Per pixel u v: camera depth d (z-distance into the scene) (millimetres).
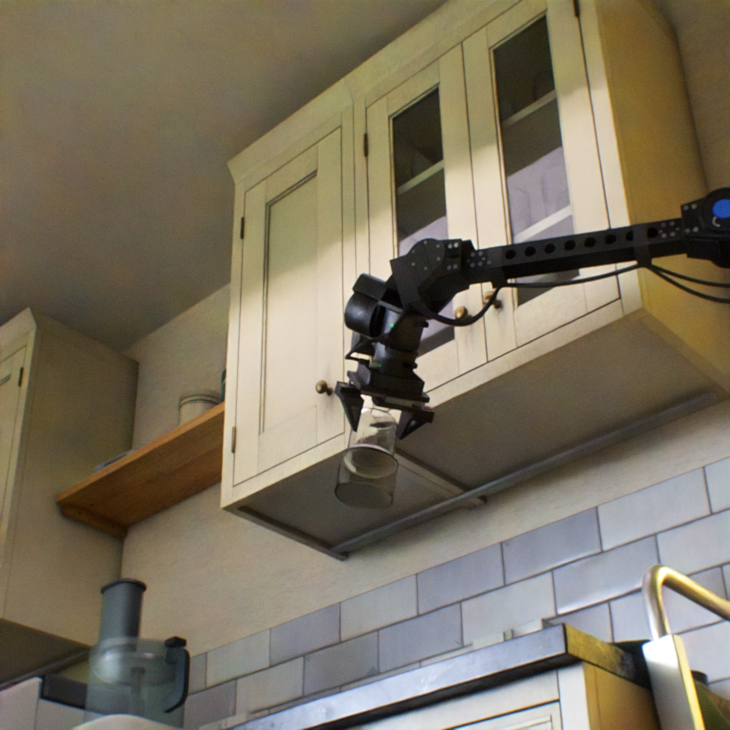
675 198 1921
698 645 1770
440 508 2163
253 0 2286
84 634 2769
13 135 2585
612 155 1802
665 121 2021
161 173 2694
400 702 1317
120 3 2288
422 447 2013
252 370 2257
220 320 3011
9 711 2199
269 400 2199
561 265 1580
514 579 2054
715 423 1895
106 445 3020
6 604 2638
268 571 2530
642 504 1927
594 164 1821
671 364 1804
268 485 2099
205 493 2790
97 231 2863
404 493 2158
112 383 3110
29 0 2279
